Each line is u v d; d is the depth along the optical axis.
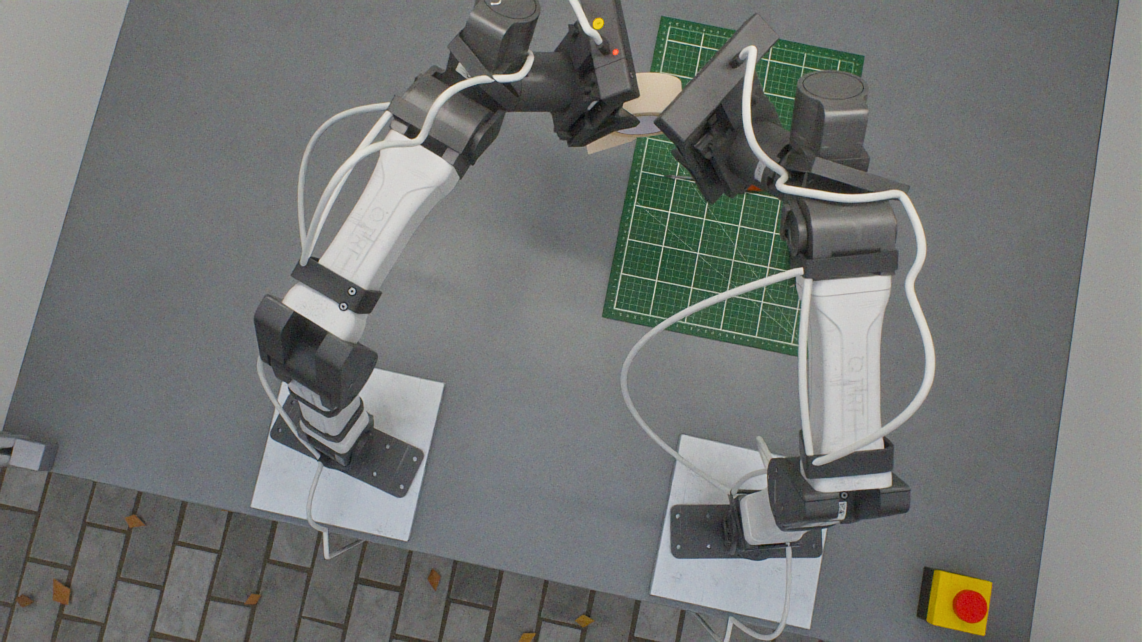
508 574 2.065
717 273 1.266
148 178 1.275
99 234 1.263
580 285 1.264
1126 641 1.021
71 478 2.079
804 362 0.728
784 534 0.963
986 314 1.267
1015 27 1.323
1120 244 1.196
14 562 2.051
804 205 0.731
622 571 1.214
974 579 1.167
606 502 1.226
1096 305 1.221
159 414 1.232
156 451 1.226
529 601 2.058
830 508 0.754
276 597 2.049
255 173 1.278
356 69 1.300
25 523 2.063
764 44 0.771
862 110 0.713
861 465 0.749
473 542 1.216
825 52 1.311
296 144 1.285
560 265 1.267
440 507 1.222
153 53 1.299
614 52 0.797
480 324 1.255
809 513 0.755
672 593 1.196
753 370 1.252
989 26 1.323
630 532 1.221
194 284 1.256
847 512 0.824
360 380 0.861
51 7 1.140
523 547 1.216
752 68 0.723
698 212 1.277
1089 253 1.265
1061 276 1.276
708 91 0.767
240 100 1.292
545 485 1.227
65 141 1.229
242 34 1.305
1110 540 1.087
